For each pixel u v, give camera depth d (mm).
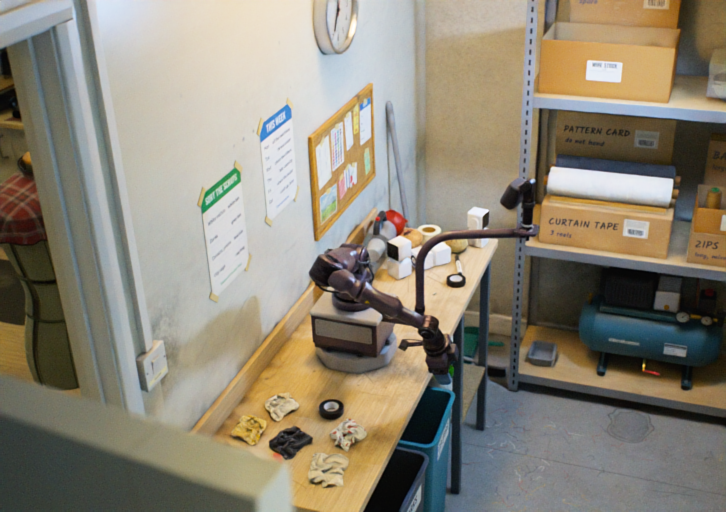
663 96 3270
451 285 3113
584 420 3829
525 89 3390
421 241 3347
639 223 3512
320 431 2468
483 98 3923
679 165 3769
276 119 2613
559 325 4292
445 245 3248
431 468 3019
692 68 3581
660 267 3529
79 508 684
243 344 2611
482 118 3965
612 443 3696
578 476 3534
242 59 2379
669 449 3654
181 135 2146
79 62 1738
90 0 1742
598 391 3873
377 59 3358
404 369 2708
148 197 2049
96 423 662
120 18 1864
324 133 2946
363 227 3404
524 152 3502
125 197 1936
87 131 1789
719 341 3711
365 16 3183
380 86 3429
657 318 3744
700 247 3469
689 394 3799
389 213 3428
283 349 2820
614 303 3790
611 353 4076
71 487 676
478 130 3996
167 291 2180
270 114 2578
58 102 1738
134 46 1923
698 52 3547
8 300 4839
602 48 3270
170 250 2168
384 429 2467
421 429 3308
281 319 2843
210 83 2240
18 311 4735
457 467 3406
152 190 2060
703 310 3678
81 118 1768
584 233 3610
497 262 4257
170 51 2054
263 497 595
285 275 2827
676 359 3773
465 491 3480
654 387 3848
